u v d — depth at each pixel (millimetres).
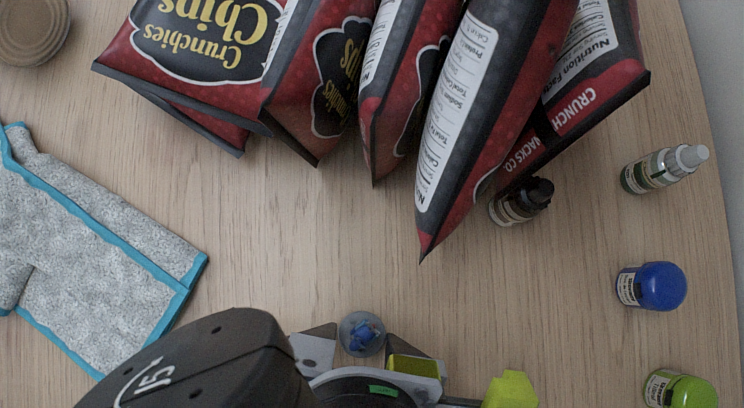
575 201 289
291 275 283
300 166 295
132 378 85
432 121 187
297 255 285
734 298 274
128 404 74
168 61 223
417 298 279
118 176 296
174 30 221
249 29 230
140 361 93
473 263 283
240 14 229
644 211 287
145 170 297
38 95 310
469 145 173
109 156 299
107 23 320
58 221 273
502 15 144
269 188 293
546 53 149
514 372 196
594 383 267
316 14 188
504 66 154
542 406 265
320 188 293
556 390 267
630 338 272
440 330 276
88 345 269
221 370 72
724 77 290
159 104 278
